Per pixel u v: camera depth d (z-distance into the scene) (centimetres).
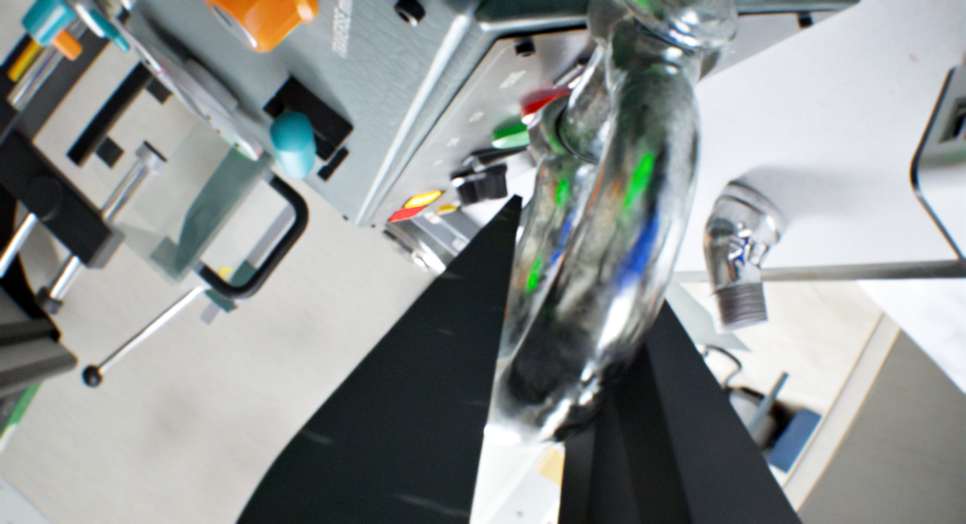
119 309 110.4
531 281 11.9
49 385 106.0
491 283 8.2
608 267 7.3
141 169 38.5
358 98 21.0
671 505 7.1
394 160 25.8
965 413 120.8
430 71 15.1
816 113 22.2
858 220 25.6
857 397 156.4
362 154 28.3
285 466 5.5
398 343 7.0
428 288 7.8
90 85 109.9
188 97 37.5
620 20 9.9
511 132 22.4
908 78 17.5
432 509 5.8
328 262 120.4
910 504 118.6
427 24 12.9
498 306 8.0
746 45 16.8
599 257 7.3
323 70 20.9
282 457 5.6
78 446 106.9
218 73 36.3
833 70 19.7
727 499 7.1
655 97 8.0
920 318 58.5
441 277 8.0
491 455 675.2
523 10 11.8
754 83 23.3
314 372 119.0
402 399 6.5
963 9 13.9
